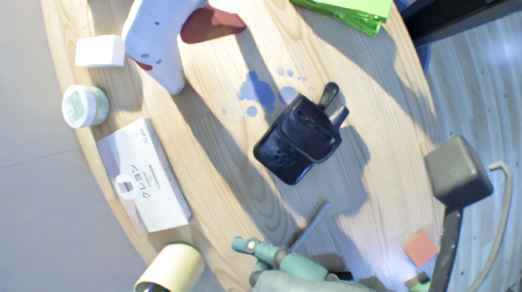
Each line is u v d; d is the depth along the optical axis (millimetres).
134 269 284
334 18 216
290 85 235
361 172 243
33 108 217
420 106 221
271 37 228
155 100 255
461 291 1017
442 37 426
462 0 309
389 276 265
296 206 259
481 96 809
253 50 233
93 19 244
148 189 258
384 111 228
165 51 149
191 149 261
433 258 253
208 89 246
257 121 246
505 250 926
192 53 240
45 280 154
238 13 226
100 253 242
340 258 267
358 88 227
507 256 931
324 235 263
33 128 210
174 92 239
